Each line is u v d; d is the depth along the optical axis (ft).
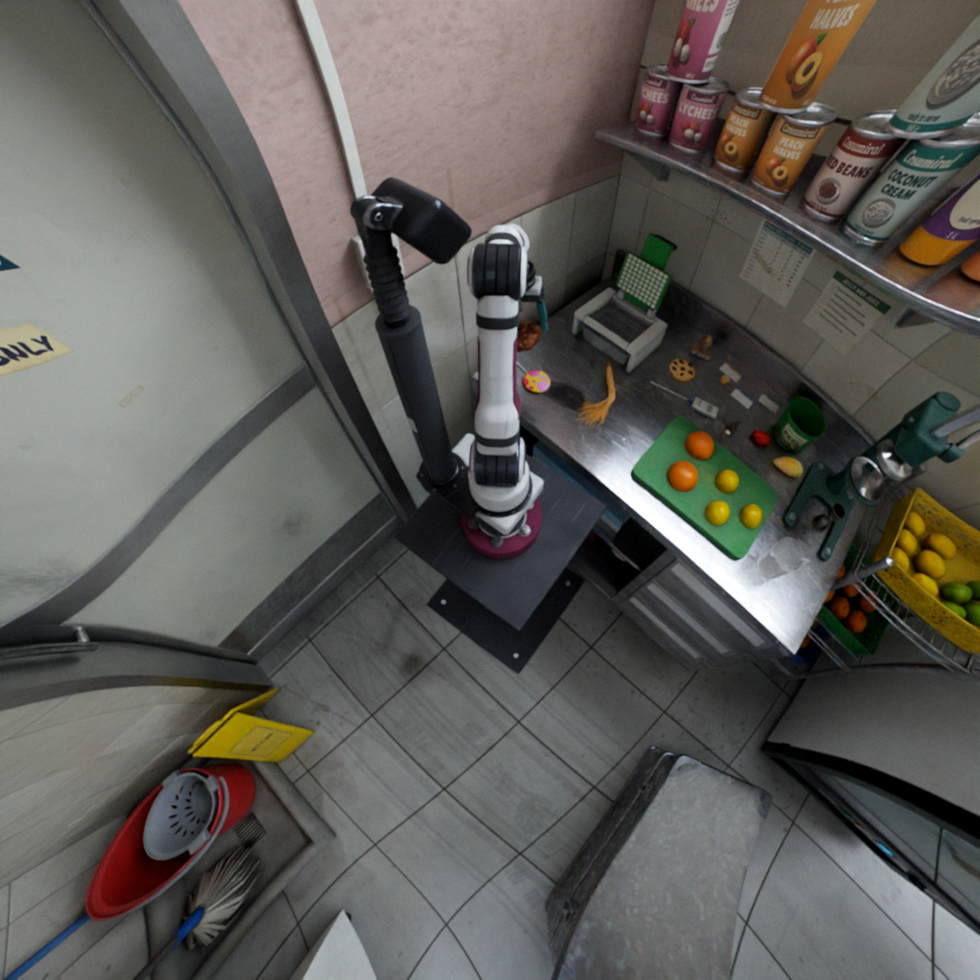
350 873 4.086
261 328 2.428
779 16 1.916
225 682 4.009
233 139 1.244
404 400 1.877
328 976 3.195
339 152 1.595
